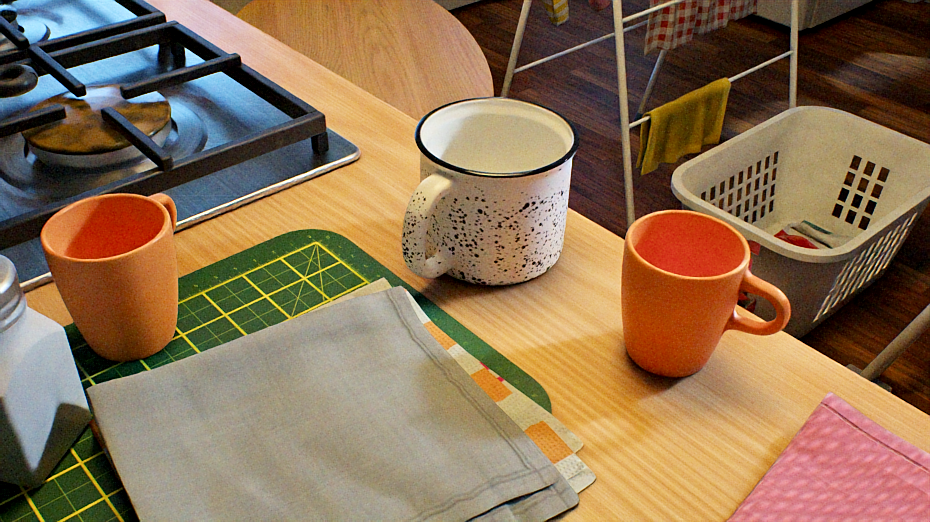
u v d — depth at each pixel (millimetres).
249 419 421
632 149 2495
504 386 453
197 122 663
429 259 518
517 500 396
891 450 417
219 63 670
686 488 413
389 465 400
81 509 395
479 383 455
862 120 2070
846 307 1961
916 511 394
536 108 543
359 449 408
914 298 1990
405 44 1972
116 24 741
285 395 433
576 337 495
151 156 565
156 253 437
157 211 462
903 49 3073
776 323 437
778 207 2196
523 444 419
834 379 472
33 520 390
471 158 565
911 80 2879
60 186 590
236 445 408
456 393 443
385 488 390
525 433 427
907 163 2014
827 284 1758
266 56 778
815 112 2114
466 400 440
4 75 483
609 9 3316
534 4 3343
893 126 2629
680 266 484
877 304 1971
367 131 675
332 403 430
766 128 2040
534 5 3335
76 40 723
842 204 2150
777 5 3099
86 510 394
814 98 2765
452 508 385
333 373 446
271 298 513
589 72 2884
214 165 582
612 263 549
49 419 401
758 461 427
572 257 553
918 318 1605
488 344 485
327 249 551
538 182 490
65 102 639
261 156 631
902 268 2078
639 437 437
